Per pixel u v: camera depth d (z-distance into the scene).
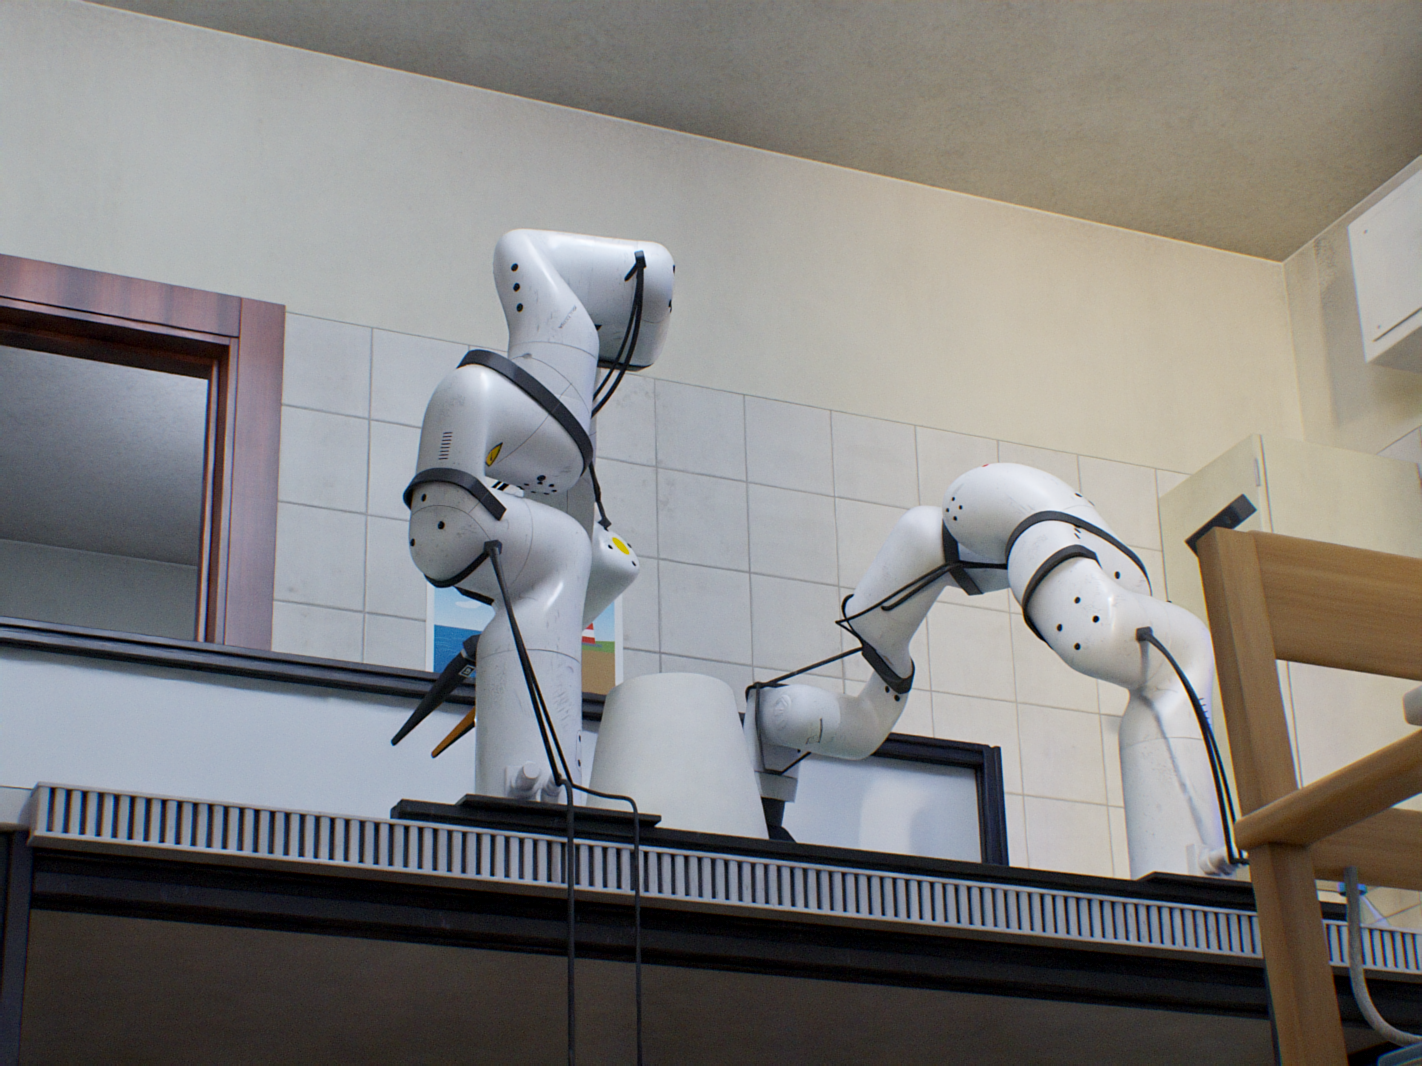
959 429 4.295
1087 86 4.192
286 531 3.743
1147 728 2.646
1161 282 4.592
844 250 4.335
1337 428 4.506
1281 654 1.708
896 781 3.801
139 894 2.117
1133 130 4.313
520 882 2.209
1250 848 1.632
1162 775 2.622
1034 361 4.411
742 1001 2.664
